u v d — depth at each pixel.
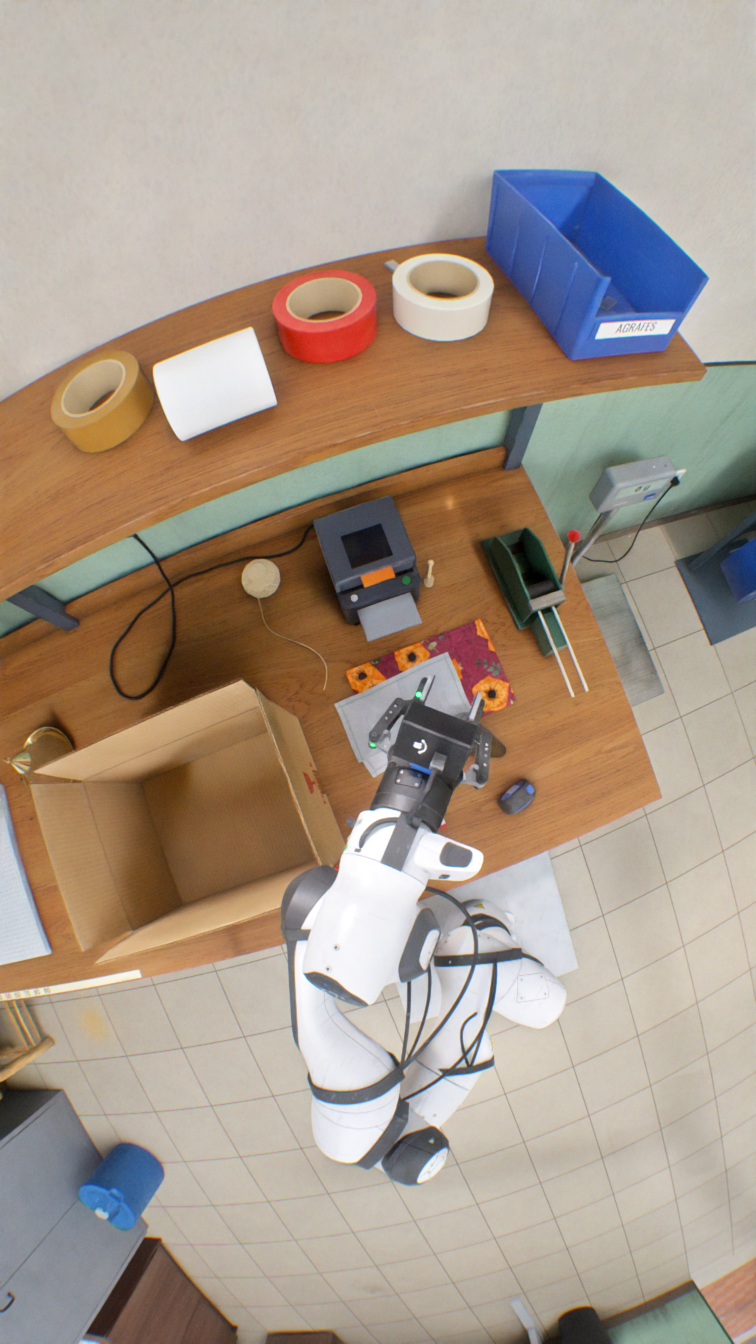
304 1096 1.701
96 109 0.211
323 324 0.433
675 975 1.775
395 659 1.058
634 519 1.913
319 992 0.564
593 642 1.069
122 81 0.194
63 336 0.460
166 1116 1.664
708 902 1.824
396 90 0.294
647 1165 1.607
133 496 0.454
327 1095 0.504
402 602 0.995
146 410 0.463
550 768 1.027
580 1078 1.707
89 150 0.252
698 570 2.031
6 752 1.028
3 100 0.148
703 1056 1.704
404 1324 1.414
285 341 0.461
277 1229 1.557
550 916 1.139
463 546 1.102
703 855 1.856
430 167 0.407
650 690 1.884
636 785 1.020
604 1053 1.725
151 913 0.839
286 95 0.274
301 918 0.533
